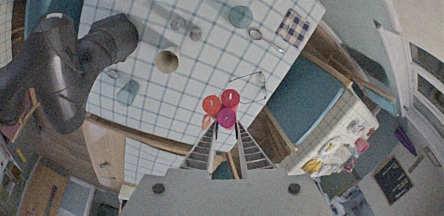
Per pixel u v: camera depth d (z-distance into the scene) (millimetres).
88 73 242
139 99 594
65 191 1753
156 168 891
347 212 3504
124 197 912
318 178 2451
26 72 85
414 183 988
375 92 909
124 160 818
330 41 1322
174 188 63
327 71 624
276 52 569
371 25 534
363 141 1115
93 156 771
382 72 931
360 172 2147
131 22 411
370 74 1300
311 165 1134
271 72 620
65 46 139
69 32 139
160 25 445
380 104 966
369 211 3100
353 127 960
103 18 372
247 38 523
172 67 446
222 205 55
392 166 1546
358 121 965
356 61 1365
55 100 151
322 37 1290
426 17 133
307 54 741
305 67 715
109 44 297
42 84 120
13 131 393
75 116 205
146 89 574
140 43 465
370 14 457
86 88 234
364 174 2048
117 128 748
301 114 690
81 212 1711
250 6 454
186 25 463
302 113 686
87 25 363
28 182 955
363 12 496
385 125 1937
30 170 1200
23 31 473
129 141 715
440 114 417
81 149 1679
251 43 536
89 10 334
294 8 468
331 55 1409
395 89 911
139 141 742
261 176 84
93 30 326
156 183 65
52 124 165
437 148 524
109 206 3146
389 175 1538
